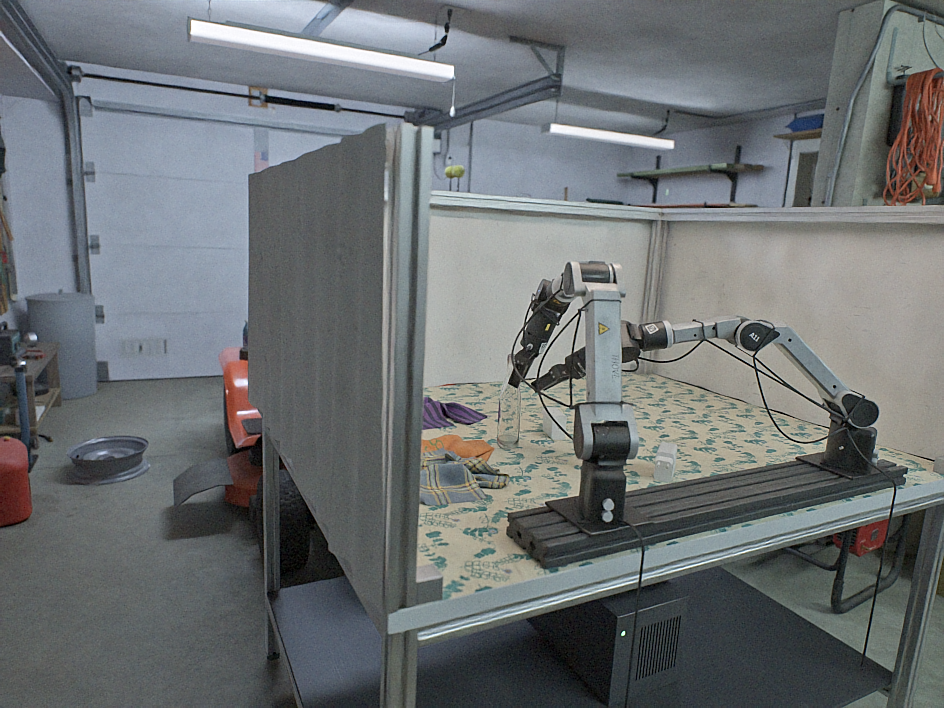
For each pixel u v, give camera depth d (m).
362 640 1.644
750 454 1.514
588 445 0.990
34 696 1.702
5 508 2.577
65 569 2.313
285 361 1.299
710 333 1.276
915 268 1.556
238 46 2.758
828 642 1.736
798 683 1.566
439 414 1.669
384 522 0.817
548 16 3.047
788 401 1.896
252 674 1.827
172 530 2.640
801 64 3.626
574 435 1.037
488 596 0.887
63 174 4.572
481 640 1.669
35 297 4.238
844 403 1.275
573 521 1.006
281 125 5.039
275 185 1.313
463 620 0.888
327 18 3.193
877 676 1.607
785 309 1.885
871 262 1.656
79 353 4.385
